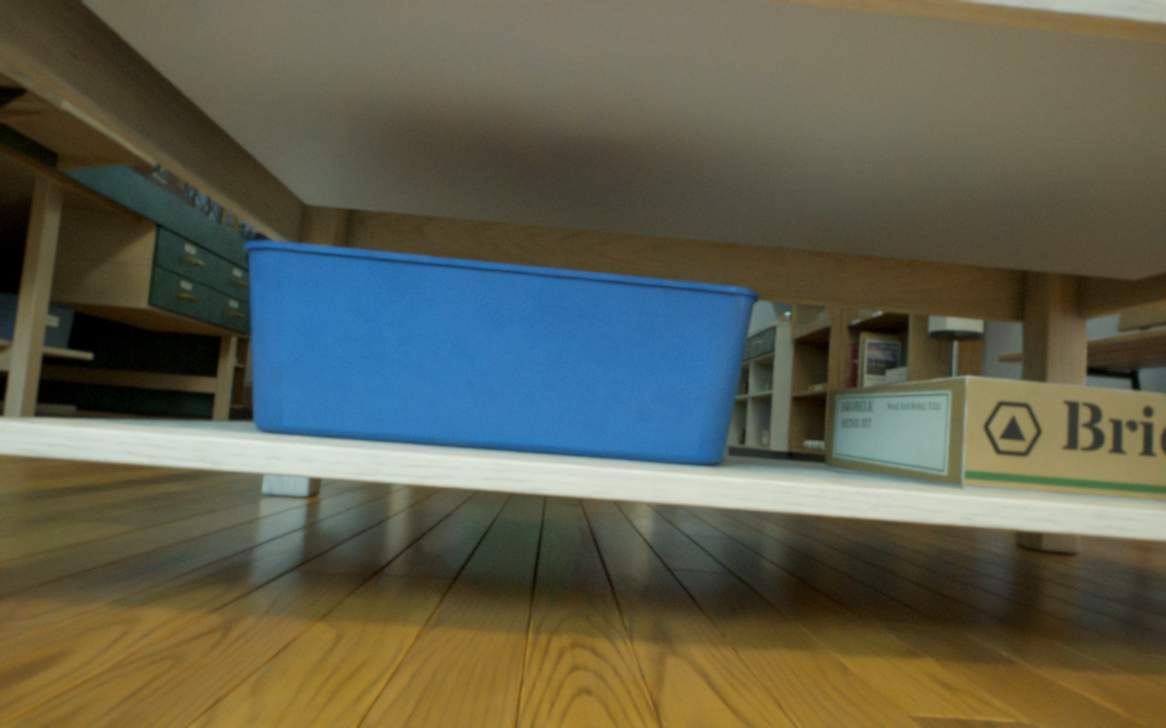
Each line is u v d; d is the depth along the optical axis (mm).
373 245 1123
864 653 459
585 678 372
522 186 733
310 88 548
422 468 396
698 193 713
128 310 3012
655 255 1143
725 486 403
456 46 470
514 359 524
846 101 502
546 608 510
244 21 459
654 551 805
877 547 990
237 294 3635
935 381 536
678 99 519
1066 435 503
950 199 675
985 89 471
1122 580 863
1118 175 590
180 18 462
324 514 889
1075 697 404
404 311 516
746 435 5680
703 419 537
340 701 317
